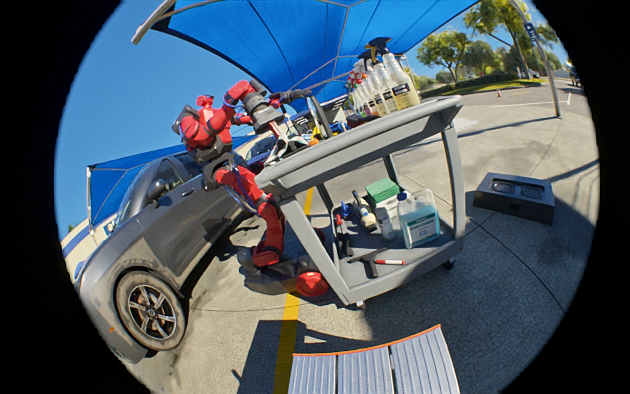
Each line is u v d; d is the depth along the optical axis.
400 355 0.169
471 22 7.212
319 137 0.999
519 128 1.356
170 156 1.691
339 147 0.368
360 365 0.178
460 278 0.593
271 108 0.561
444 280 0.646
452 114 0.375
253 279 1.054
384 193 1.128
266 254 1.043
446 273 0.675
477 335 0.270
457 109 0.353
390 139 0.445
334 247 0.945
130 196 1.432
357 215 1.148
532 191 0.505
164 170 2.093
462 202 0.515
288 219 0.507
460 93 9.714
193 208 1.662
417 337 0.189
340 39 4.367
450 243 0.579
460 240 0.572
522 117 1.544
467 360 0.192
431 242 0.680
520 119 1.539
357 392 0.118
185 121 0.573
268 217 0.963
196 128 0.509
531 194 0.500
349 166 0.465
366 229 1.023
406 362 0.149
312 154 0.371
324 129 0.503
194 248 1.448
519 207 0.566
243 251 1.122
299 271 0.935
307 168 0.463
